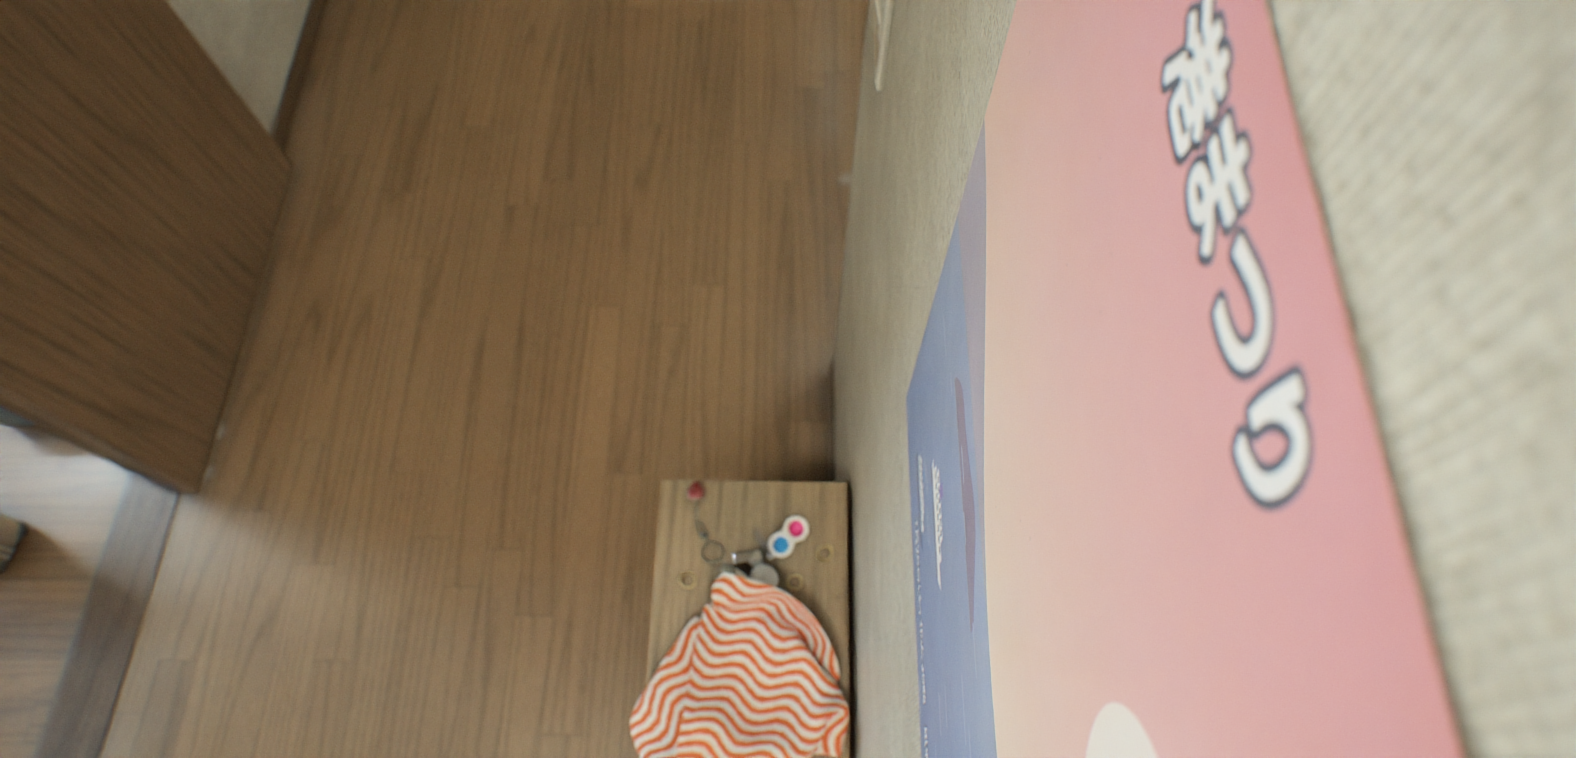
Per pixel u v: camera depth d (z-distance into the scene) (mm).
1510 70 111
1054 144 303
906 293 712
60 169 1585
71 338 1612
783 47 2450
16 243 1499
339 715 1779
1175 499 202
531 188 2279
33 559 1920
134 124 1759
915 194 664
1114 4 246
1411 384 128
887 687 816
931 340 572
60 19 1584
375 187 2292
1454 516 120
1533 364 107
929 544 569
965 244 461
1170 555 204
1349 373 139
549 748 1746
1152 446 216
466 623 1846
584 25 2498
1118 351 240
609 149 2324
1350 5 143
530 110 2381
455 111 2385
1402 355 130
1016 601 346
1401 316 130
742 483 1304
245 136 2112
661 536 1275
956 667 470
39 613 1873
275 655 1828
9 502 1972
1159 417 212
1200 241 192
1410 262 128
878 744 891
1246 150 173
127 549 1921
